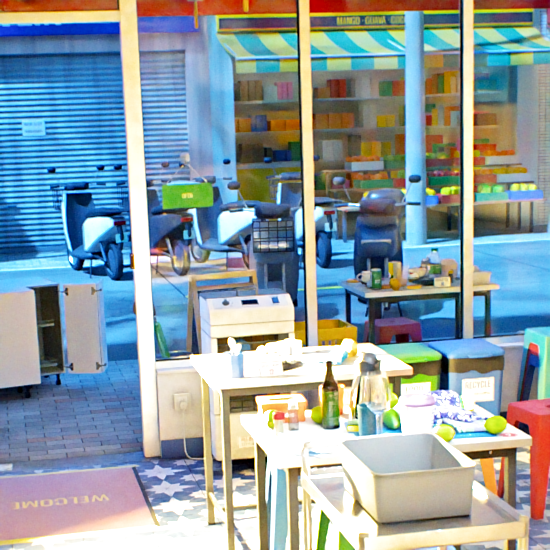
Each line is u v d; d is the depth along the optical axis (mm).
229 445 5036
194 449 6756
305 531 3510
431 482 3081
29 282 8639
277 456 3847
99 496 6091
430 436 3415
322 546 4777
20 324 8220
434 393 4249
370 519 3127
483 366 6540
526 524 3004
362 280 7493
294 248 9800
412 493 3078
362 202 10223
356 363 4172
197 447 6757
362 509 3207
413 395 4068
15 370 8260
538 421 5493
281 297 6387
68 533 5561
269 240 9787
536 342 6764
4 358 8214
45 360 8799
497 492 5831
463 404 4288
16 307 8189
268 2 8096
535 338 6776
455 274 7696
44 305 8888
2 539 5513
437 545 2966
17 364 8259
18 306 8193
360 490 3215
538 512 5534
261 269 10258
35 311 8247
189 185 6538
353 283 7639
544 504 5540
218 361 5366
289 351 5466
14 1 7787
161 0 7961
